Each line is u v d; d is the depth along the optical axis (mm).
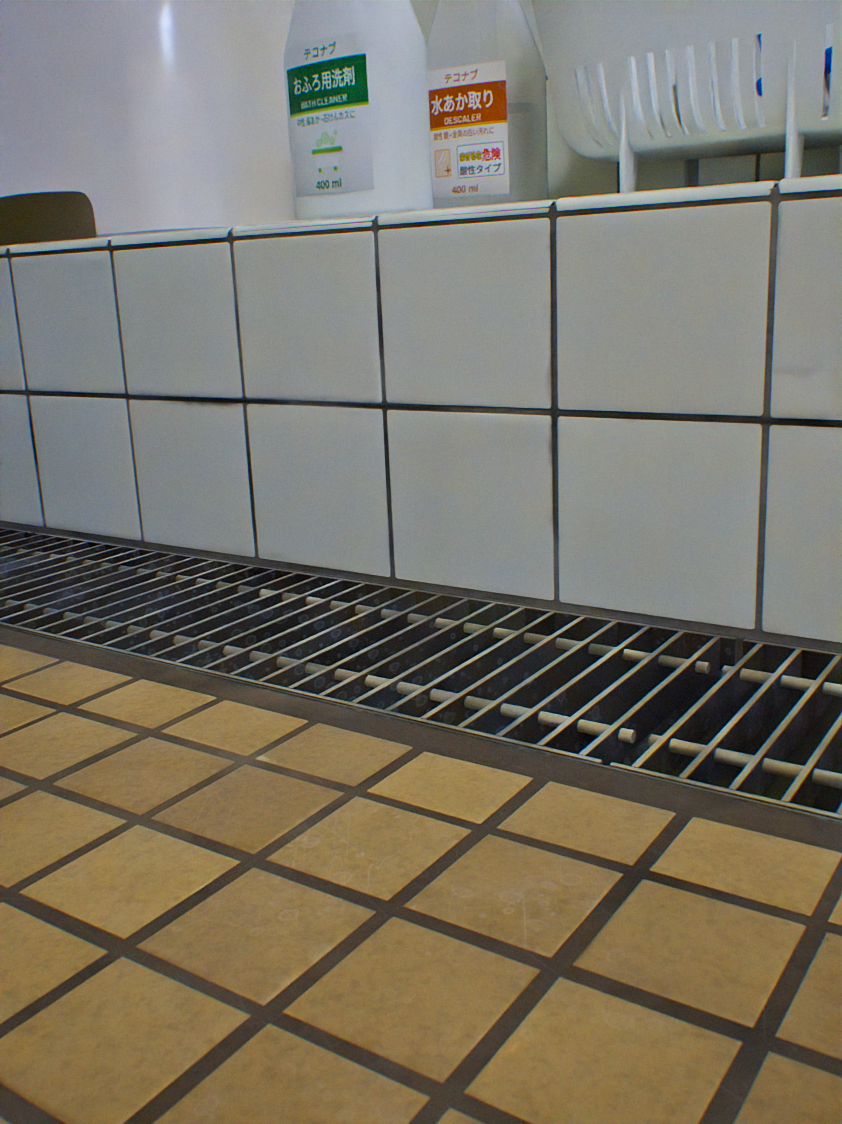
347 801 345
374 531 585
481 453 535
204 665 492
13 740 401
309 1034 239
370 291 550
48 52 730
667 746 380
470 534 550
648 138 600
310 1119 213
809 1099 213
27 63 743
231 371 617
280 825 329
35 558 683
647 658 459
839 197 418
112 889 298
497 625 513
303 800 345
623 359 482
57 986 259
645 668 454
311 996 250
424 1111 215
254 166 749
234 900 290
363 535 590
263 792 351
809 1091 215
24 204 949
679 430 475
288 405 600
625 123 603
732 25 549
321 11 596
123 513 698
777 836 313
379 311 551
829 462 442
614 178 772
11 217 940
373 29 581
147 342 650
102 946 274
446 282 524
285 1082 223
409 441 558
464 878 296
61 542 719
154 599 594
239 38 737
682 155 659
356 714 413
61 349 696
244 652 489
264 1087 222
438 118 722
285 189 777
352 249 550
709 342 459
